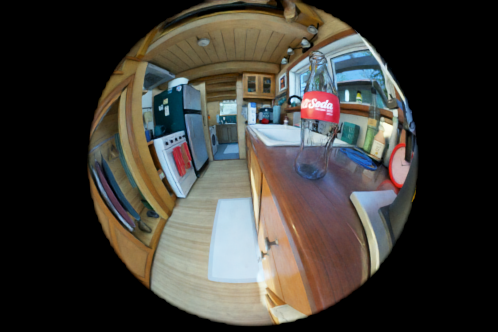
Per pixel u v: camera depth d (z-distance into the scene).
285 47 0.567
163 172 0.870
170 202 0.867
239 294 0.193
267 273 0.241
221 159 2.324
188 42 0.288
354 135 0.282
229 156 2.503
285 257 0.113
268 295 0.142
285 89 1.099
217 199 1.152
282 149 0.223
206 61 0.808
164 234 0.532
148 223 0.511
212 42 0.436
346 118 0.374
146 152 0.569
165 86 0.914
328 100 0.063
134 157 0.402
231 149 3.013
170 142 0.864
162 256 0.292
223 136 3.550
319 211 0.066
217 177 1.620
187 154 1.154
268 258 0.242
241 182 1.503
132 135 0.355
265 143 0.262
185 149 1.111
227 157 2.442
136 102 0.303
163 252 0.340
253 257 0.523
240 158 2.330
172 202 0.907
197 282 0.217
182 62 0.613
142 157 0.513
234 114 3.601
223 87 1.881
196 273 0.300
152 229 0.477
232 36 0.397
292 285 0.055
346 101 0.383
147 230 0.400
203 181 1.495
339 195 0.077
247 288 0.255
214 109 3.409
